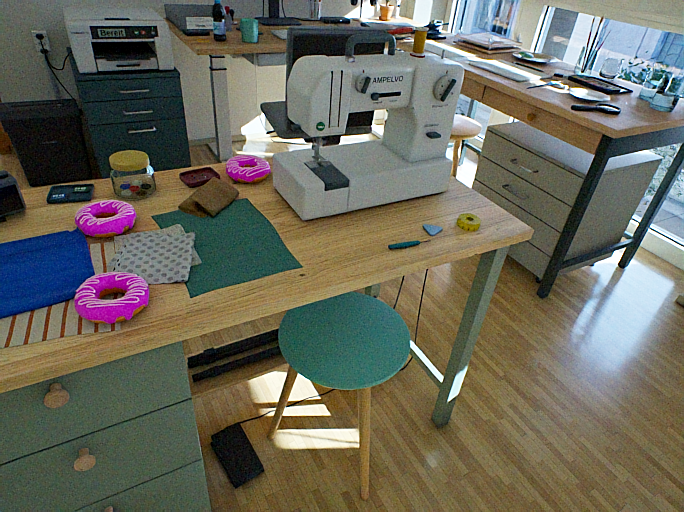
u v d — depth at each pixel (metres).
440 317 1.880
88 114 2.144
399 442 1.412
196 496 1.003
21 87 2.433
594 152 1.666
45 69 2.439
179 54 2.696
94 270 0.791
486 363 1.699
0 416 0.661
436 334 1.799
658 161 1.938
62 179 2.485
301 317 1.161
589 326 1.910
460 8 3.242
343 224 0.975
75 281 0.758
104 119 2.187
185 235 0.867
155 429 0.827
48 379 0.664
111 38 2.051
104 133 2.220
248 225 0.942
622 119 1.645
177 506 0.989
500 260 1.091
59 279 0.759
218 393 1.501
